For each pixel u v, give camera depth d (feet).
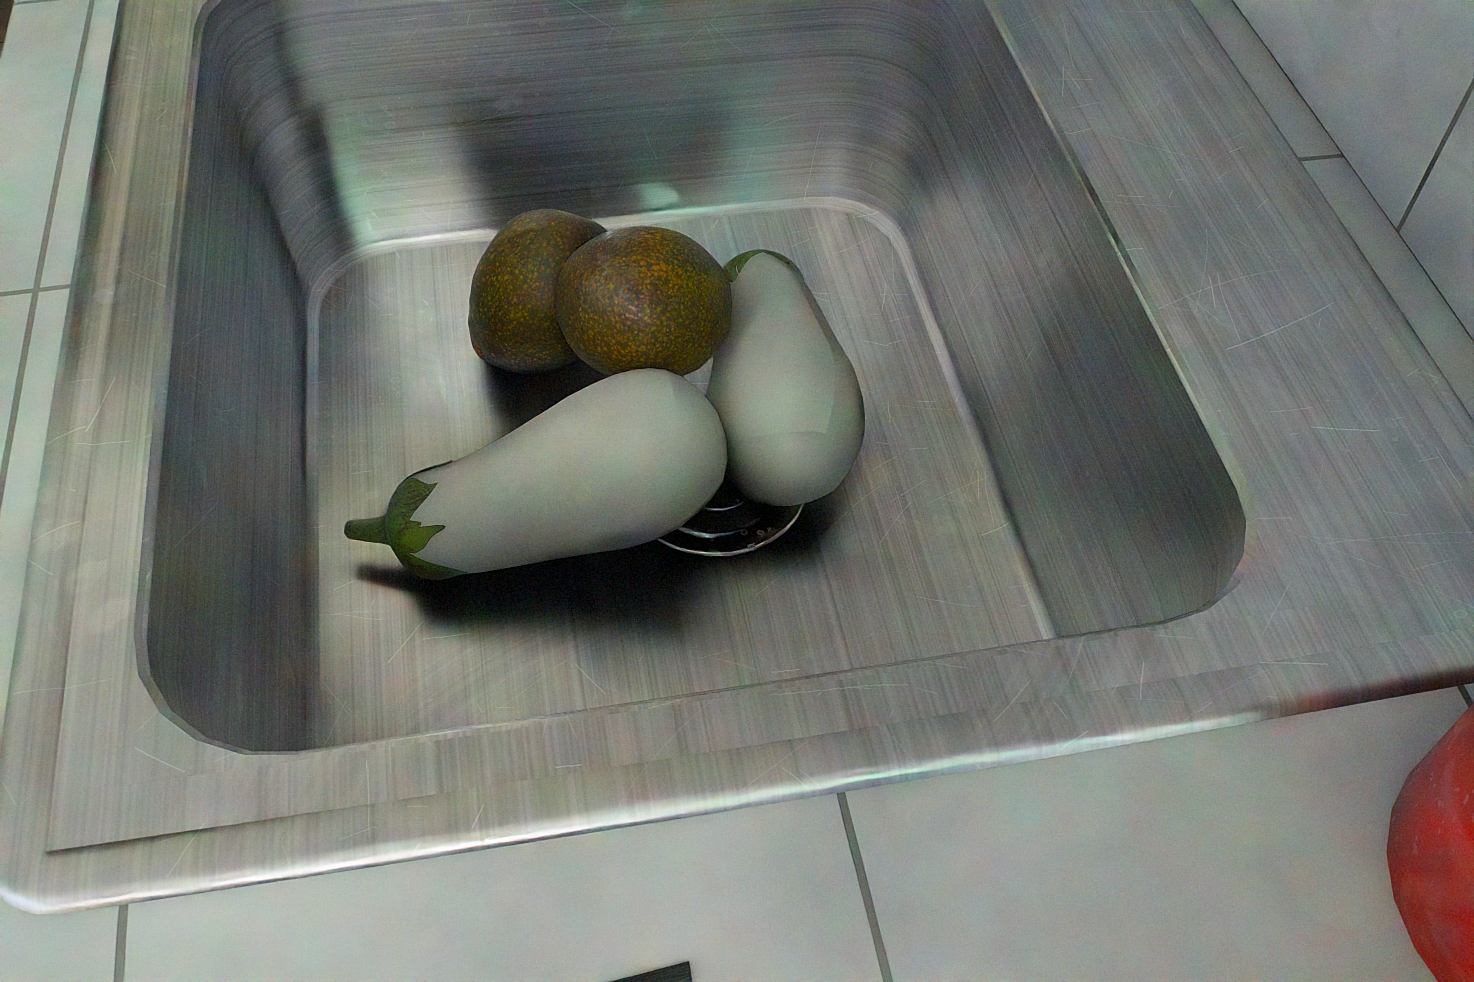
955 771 1.309
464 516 1.961
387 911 1.209
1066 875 1.250
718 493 2.199
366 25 2.218
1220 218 1.805
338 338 2.395
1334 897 1.243
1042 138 1.956
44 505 1.452
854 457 2.110
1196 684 1.365
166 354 1.608
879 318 2.466
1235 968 1.201
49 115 1.876
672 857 1.250
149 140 1.836
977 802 1.292
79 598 1.388
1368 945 1.216
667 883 1.234
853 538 2.166
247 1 2.109
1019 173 2.046
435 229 2.541
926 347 2.426
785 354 2.066
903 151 2.505
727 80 2.425
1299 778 1.317
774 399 2.024
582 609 2.070
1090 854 1.263
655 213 2.605
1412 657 1.389
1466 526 1.502
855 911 1.224
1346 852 1.271
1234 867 1.259
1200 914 1.230
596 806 1.264
